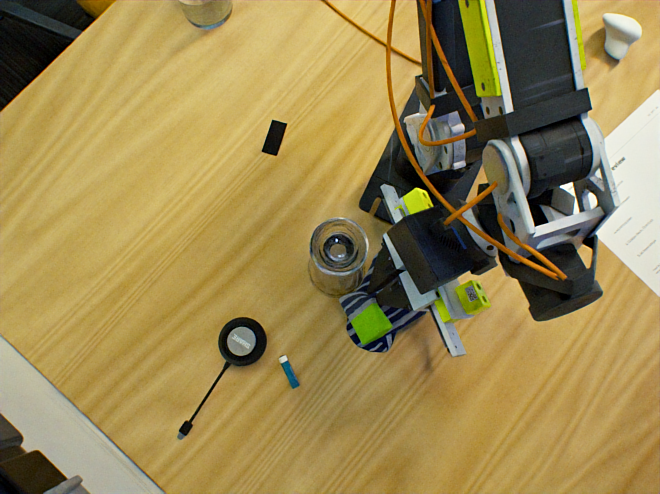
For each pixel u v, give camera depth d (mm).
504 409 689
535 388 694
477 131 458
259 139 757
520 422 686
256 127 761
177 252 729
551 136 418
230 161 752
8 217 739
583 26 785
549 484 673
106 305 716
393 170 737
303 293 718
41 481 357
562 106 414
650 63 774
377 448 682
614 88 768
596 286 463
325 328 709
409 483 674
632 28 734
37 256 729
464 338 706
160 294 719
